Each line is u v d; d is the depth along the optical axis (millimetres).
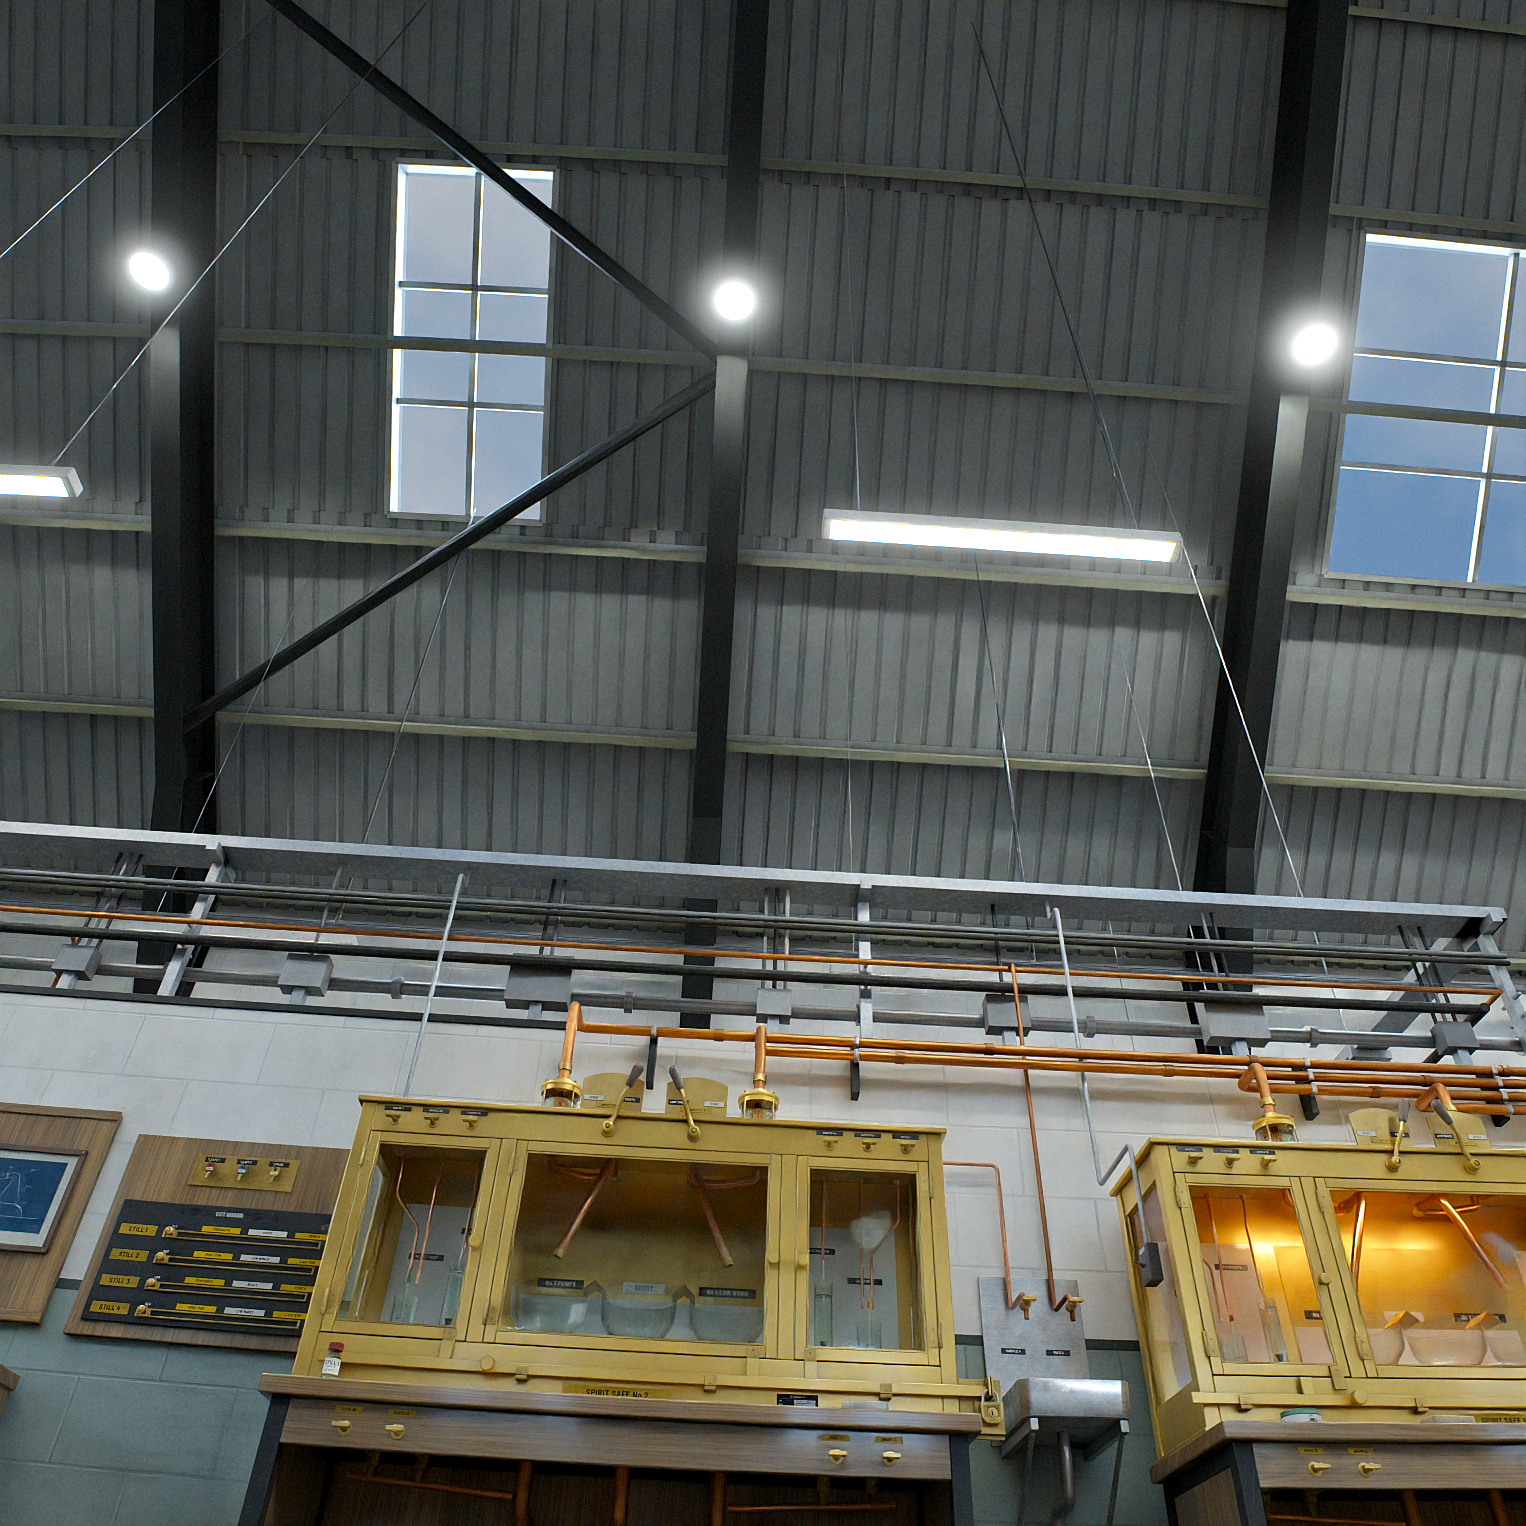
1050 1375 3235
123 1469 2955
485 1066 3798
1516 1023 4184
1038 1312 3350
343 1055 3794
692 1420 2560
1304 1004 4120
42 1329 3171
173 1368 3130
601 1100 3207
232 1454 2998
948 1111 3776
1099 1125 3768
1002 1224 3496
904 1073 3860
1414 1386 2797
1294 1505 2922
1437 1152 3214
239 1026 3842
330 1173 3504
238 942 4057
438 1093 3725
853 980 4092
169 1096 3662
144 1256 3292
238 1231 3360
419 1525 2803
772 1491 2898
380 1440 2510
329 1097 3694
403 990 4103
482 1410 2565
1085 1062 3815
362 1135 3104
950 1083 3844
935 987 4100
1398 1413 2754
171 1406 3065
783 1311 2860
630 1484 2892
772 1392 2733
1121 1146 3722
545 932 4253
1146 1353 3147
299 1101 3678
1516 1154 3217
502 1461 2906
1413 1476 2553
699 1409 2566
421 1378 2710
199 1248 3320
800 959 4155
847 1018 4133
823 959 4157
